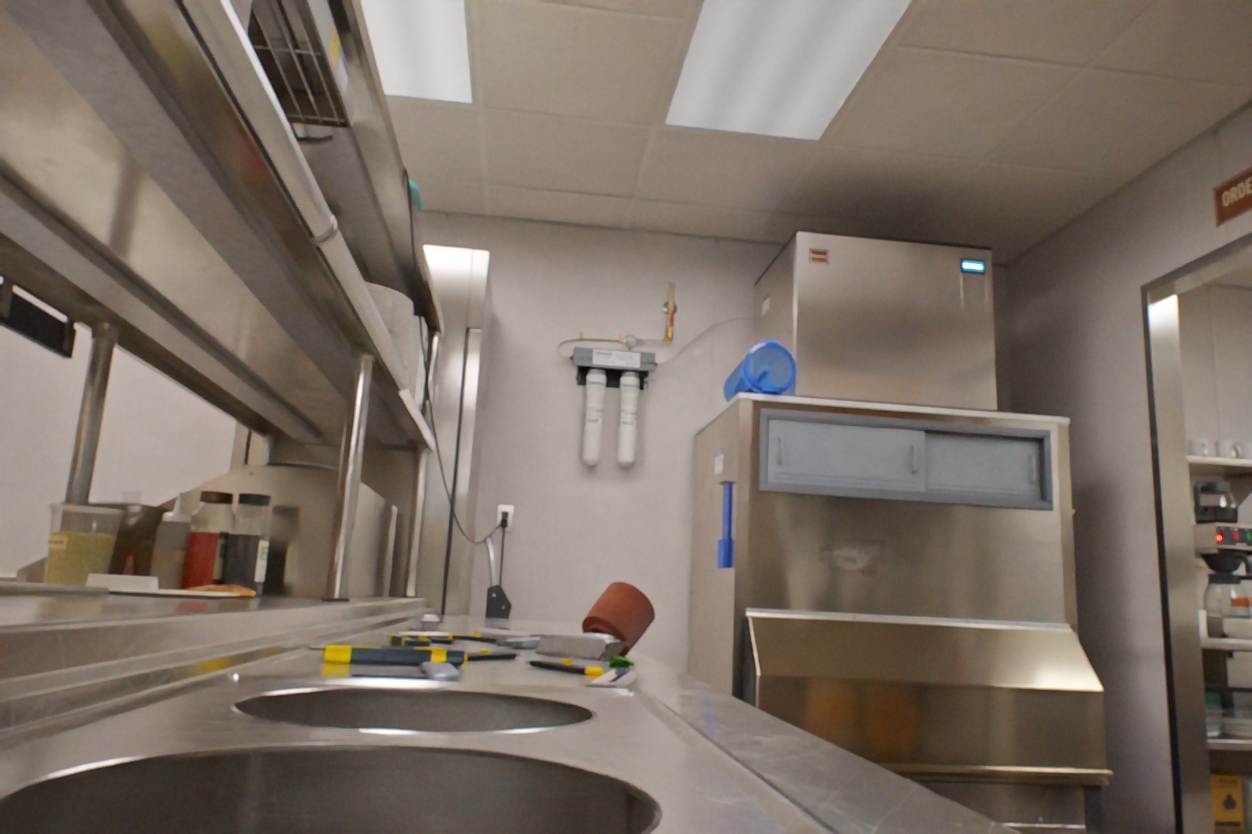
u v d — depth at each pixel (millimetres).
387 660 987
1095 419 3574
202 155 1073
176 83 948
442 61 2886
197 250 1430
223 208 1204
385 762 680
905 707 2861
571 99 3072
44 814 408
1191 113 2963
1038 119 3047
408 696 691
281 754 673
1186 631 3084
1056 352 3872
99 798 463
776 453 3152
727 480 3203
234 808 657
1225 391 4342
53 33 831
